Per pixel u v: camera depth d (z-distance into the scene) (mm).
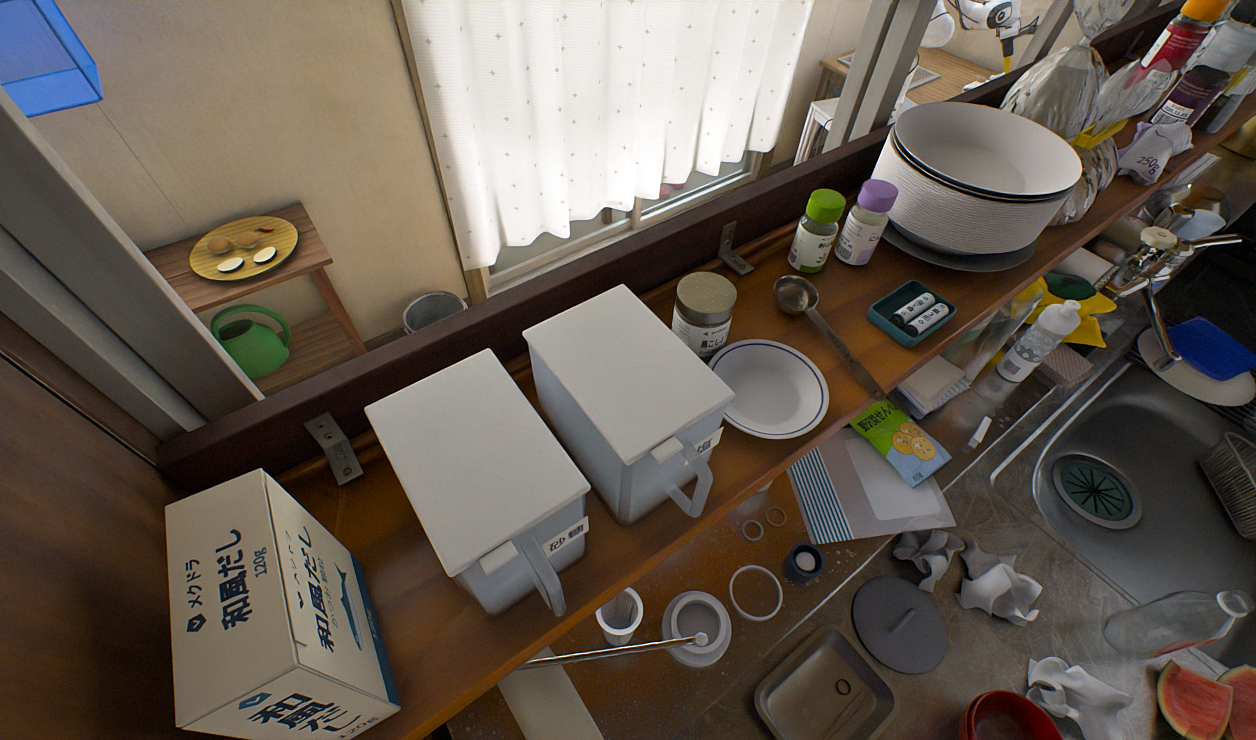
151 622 268
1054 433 1135
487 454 314
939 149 607
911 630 872
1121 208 681
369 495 410
